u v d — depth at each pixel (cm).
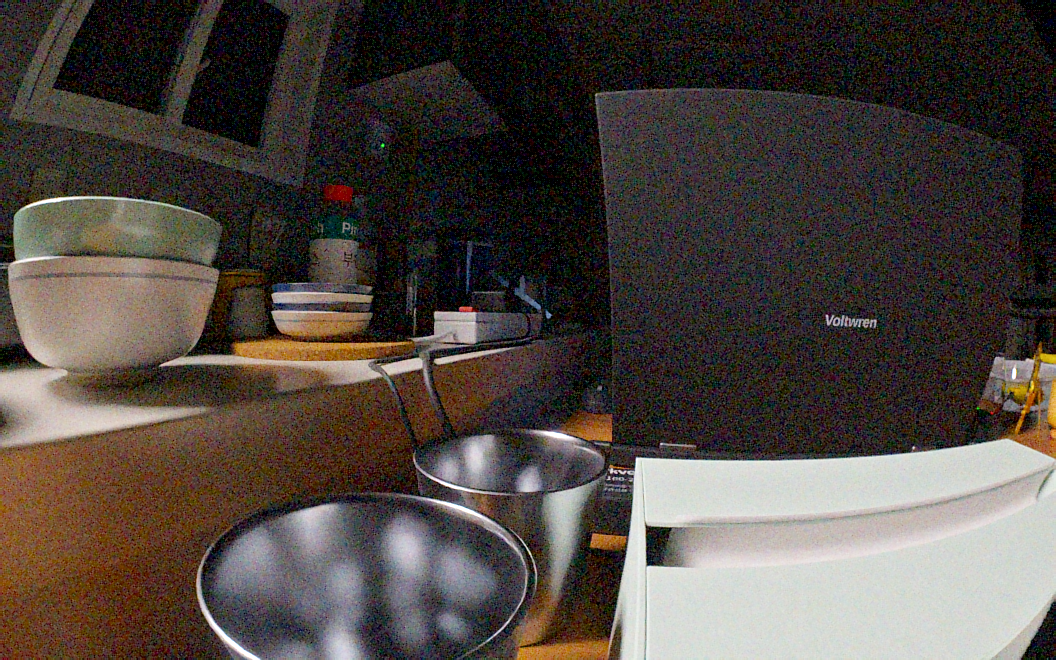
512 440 18.6
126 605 8.8
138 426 10.0
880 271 19.7
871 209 18.5
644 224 25.2
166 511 10.6
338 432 20.3
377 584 10.7
